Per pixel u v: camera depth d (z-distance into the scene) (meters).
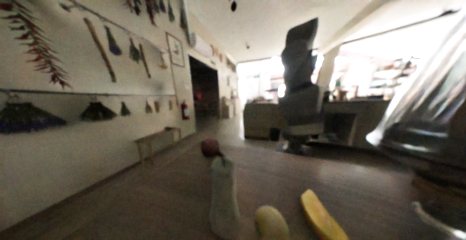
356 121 2.072
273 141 2.646
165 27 2.323
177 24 2.602
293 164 0.364
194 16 3.149
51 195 1.329
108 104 1.574
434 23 5.646
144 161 2.012
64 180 1.368
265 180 0.299
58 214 1.318
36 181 1.259
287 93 0.303
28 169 1.223
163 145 2.348
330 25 4.173
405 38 9.004
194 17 3.148
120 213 0.244
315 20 0.331
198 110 8.679
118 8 1.705
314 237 0.196
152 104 2.085
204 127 3.969
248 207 0.233
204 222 0.212
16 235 1.220
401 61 5.333
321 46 5.657
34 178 1.250
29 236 1.188
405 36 8.990
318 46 5.799
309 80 0.297
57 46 1.304
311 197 0.240
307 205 0.224
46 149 1.268
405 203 0.268
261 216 0.179
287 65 0.336
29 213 1.269
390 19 4.575
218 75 4.742
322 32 4.537
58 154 1.317
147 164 1.940
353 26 3.864
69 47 1.354
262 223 0.173
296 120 0.316
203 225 0.208
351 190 0.282
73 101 1.360
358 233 0.208
